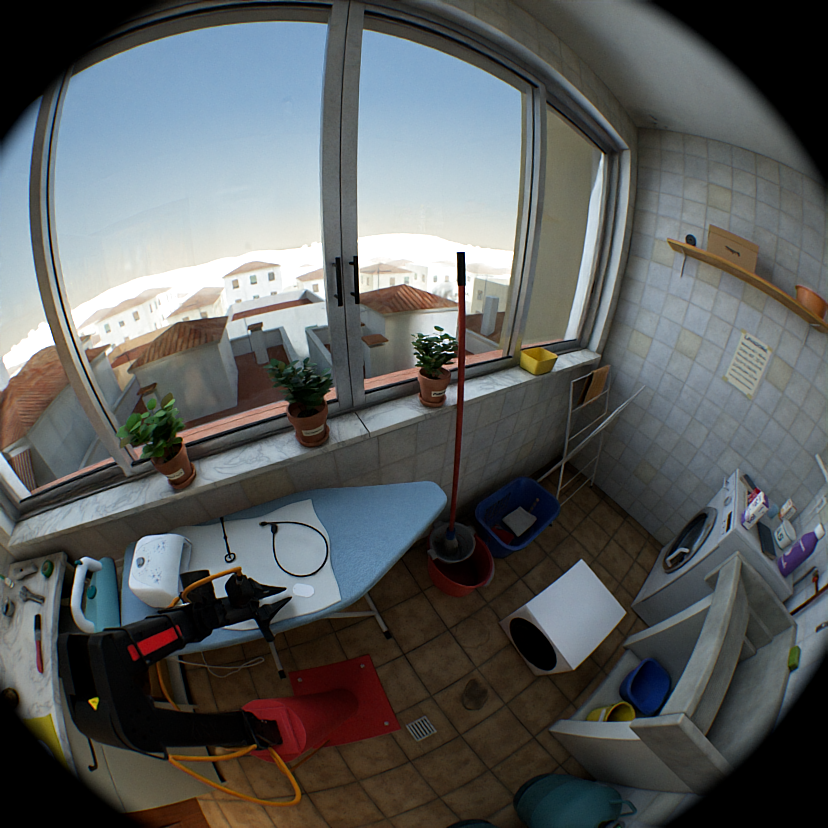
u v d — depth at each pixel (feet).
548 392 4.289
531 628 2.615
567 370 3.922
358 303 2.039
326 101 1.018
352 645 3.211
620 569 3.867
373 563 1.828
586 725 1.334
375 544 1.960
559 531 4.835
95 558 1.538
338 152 1.346
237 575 1.110
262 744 0.582
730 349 2.243
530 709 2.158
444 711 2.333
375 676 2.789
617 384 4.732
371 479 3.136
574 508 5.275
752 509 1.371
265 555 1.790
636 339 4.036
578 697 2.107
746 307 1.710
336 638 3.283
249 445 2.285
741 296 1.735
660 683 1.535
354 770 1.482
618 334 4.378
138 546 1.375
